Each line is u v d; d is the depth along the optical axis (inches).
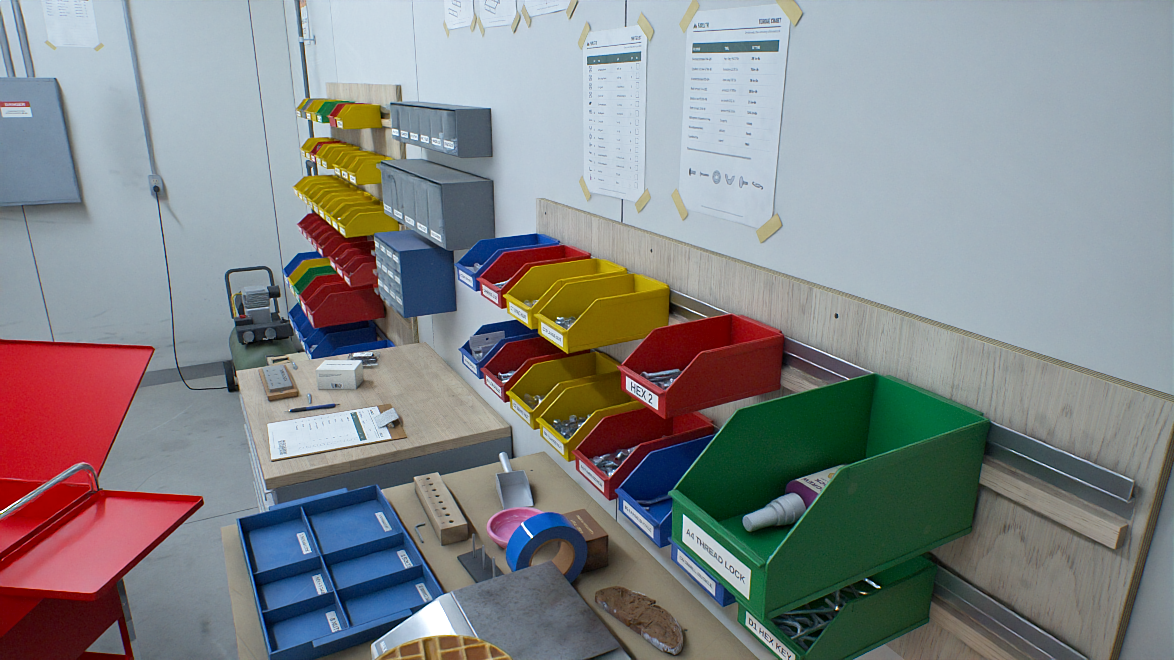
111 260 167.05
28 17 148.81
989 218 28.90
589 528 54.43
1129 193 24.53
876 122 32.84
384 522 59.37
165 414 162.81
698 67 42.97
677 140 45.85
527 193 66.67
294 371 92.40
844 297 34.94
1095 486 25.63
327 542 56.79
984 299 29.58
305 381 89.38
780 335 37.97
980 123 28.66
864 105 33.27
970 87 28.80
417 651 32.04
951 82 29.46
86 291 166.45
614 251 53.03
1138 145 24.10
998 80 27.80
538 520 50.74
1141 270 24.55
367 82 111.74
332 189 121.75
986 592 30.54
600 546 53.67
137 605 103.94
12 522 77.87
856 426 33.49
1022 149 27.40
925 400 30.97
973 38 28.41
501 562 54.85
